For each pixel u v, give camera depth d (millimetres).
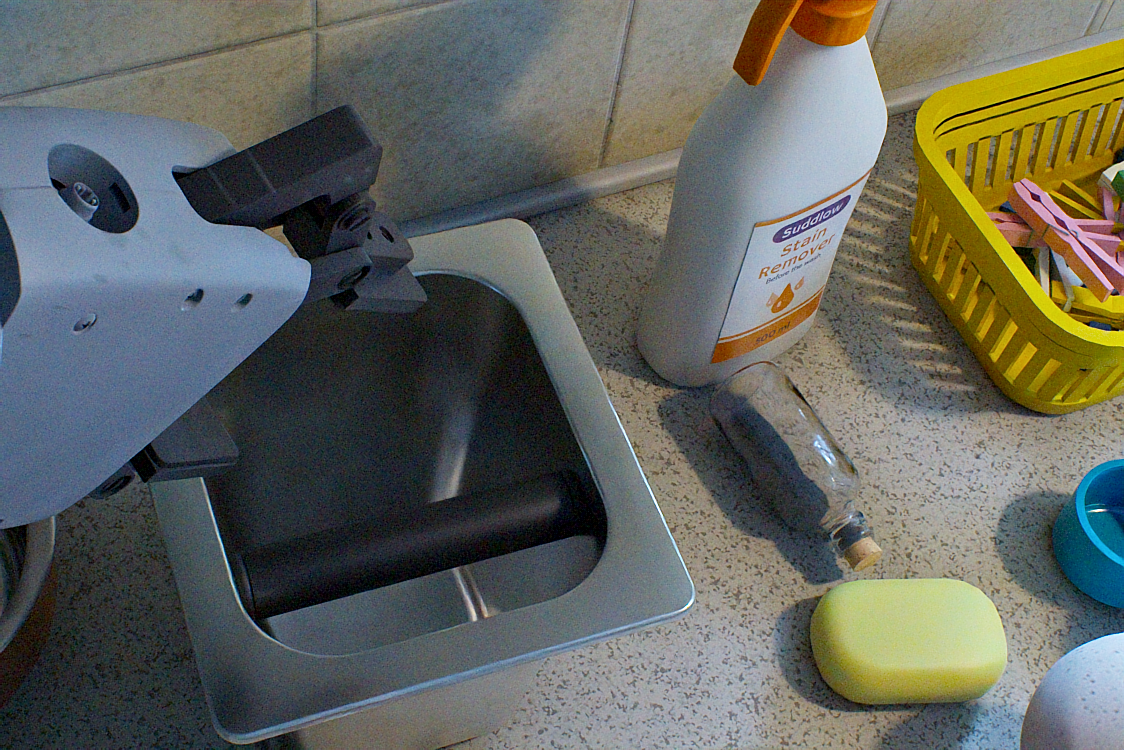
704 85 850
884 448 805
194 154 377
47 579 680
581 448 605
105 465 406
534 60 780
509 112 802
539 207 855
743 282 748
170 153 368
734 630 740
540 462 642
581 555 618
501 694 647
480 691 634
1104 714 631
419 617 725
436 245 649
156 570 725
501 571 697
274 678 541
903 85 927
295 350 647
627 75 818
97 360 346
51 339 328
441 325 663
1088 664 651
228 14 680
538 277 646
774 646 738
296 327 638
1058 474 808
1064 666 659
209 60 695
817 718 721
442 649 554
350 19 711
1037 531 788
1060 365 784
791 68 671
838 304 851
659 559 582
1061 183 890
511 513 601
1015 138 932
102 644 703
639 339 810
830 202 731
